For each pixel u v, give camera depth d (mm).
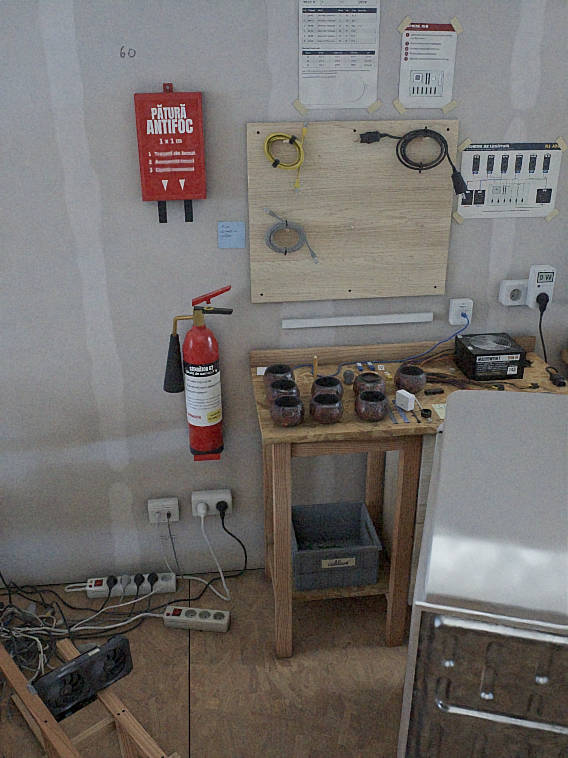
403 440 1840
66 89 1762
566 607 1039
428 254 2042
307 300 2061
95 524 2324
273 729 1888
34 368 2069
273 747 1837
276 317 2088
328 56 1798
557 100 1911
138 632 2215
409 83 1848
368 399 1851
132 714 1666
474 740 1205
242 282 2031
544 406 1501
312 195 1932
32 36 1702
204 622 2204
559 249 2098
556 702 1120
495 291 2133
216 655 2127
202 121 1791
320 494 2374
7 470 2202
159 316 2046
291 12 1746
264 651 2141
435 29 1798
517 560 1077
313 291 2050
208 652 2138
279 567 1966
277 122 1841
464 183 1914
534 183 2001
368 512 2231
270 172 1893
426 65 1834
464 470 1276
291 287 2038
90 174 1857
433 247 2035
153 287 2007
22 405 2114
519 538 1096
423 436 1838
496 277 2114
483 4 1786
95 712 1939
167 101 1760
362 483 2375
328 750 1827
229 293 2040
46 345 2043
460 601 1076
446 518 1146
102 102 1785
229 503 2292
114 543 2365
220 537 2403
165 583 2305
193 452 2136
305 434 1748
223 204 1930
